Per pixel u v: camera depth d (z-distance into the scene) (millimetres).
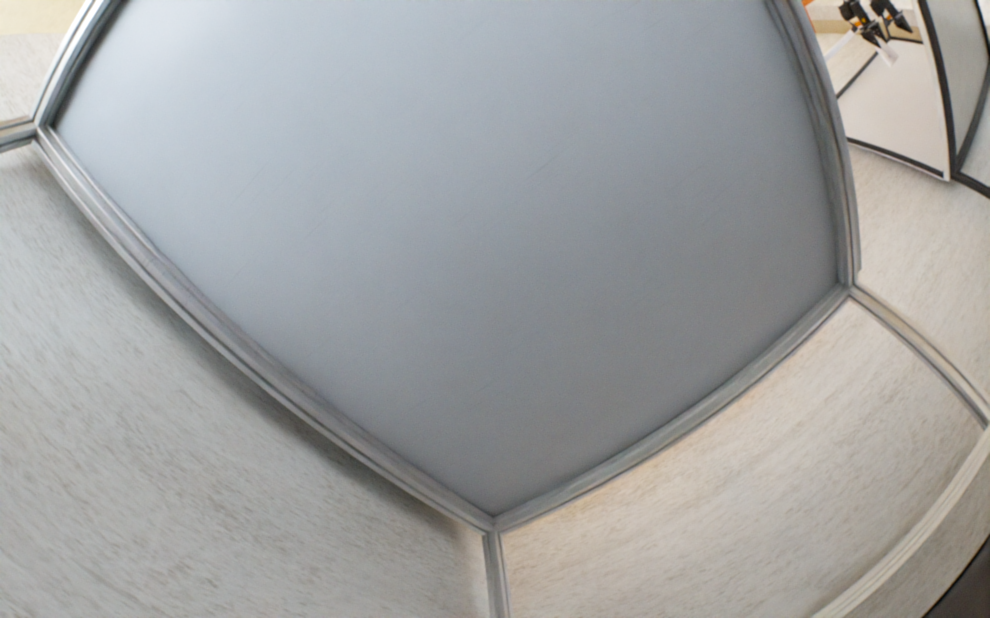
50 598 214
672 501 857
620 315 664
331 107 499
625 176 546
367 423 779
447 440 805
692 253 606
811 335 655
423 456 830
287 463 712
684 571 688
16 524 234
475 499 917
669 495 876
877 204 792
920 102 609
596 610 761
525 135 521
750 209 563
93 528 331
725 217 572
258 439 690
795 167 517
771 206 557
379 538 775
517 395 747
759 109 475
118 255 618
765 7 381
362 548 717
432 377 722
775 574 509
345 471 834
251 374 665
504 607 729
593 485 844
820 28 1566
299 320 661
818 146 490
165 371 594
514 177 551
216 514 514
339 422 739
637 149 525
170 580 376
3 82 427
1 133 341
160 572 372
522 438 808
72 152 486
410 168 544
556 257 611
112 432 442
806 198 544
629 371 728
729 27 414
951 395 325
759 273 625
